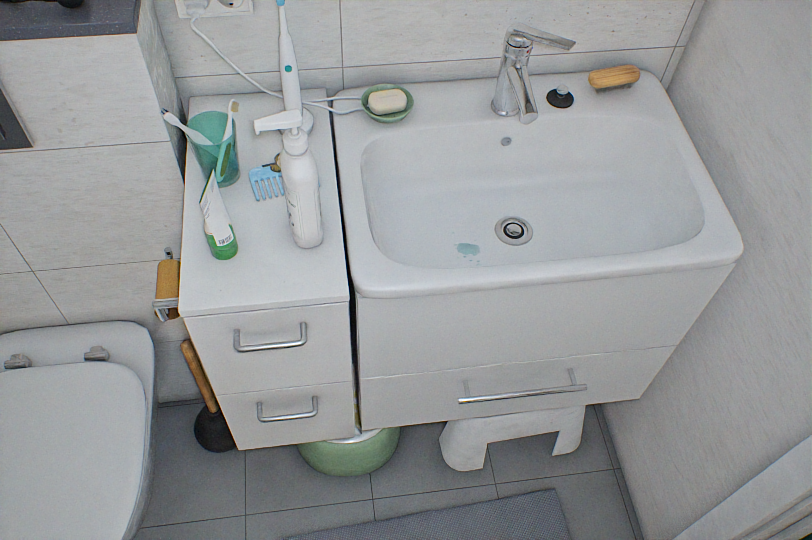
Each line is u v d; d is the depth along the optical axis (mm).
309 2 1095
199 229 1043
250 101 1206
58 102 1004
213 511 1650
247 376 1139
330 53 1178
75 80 978
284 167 912
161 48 1087
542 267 1022
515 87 1104
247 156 1132
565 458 1751
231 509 1654
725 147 1172
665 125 1204
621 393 1438
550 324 1158
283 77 1081
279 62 1066
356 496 1680
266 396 1207
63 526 1178
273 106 1201
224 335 1027
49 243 1247
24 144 1042
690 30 1239
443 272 1012
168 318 1171
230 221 975
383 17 1135
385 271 1009
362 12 1122
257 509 1656
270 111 1194
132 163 1118
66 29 904
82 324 1459
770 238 1076
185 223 1049
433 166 1252
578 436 1721
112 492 1215
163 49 1102
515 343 1196
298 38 1145
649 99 1241
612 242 1225
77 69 964
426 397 1327
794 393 1053
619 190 1285
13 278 1313
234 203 1074
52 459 1242
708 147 1223
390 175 1239
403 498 1681
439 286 1000
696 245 1054
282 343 1005
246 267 1006
